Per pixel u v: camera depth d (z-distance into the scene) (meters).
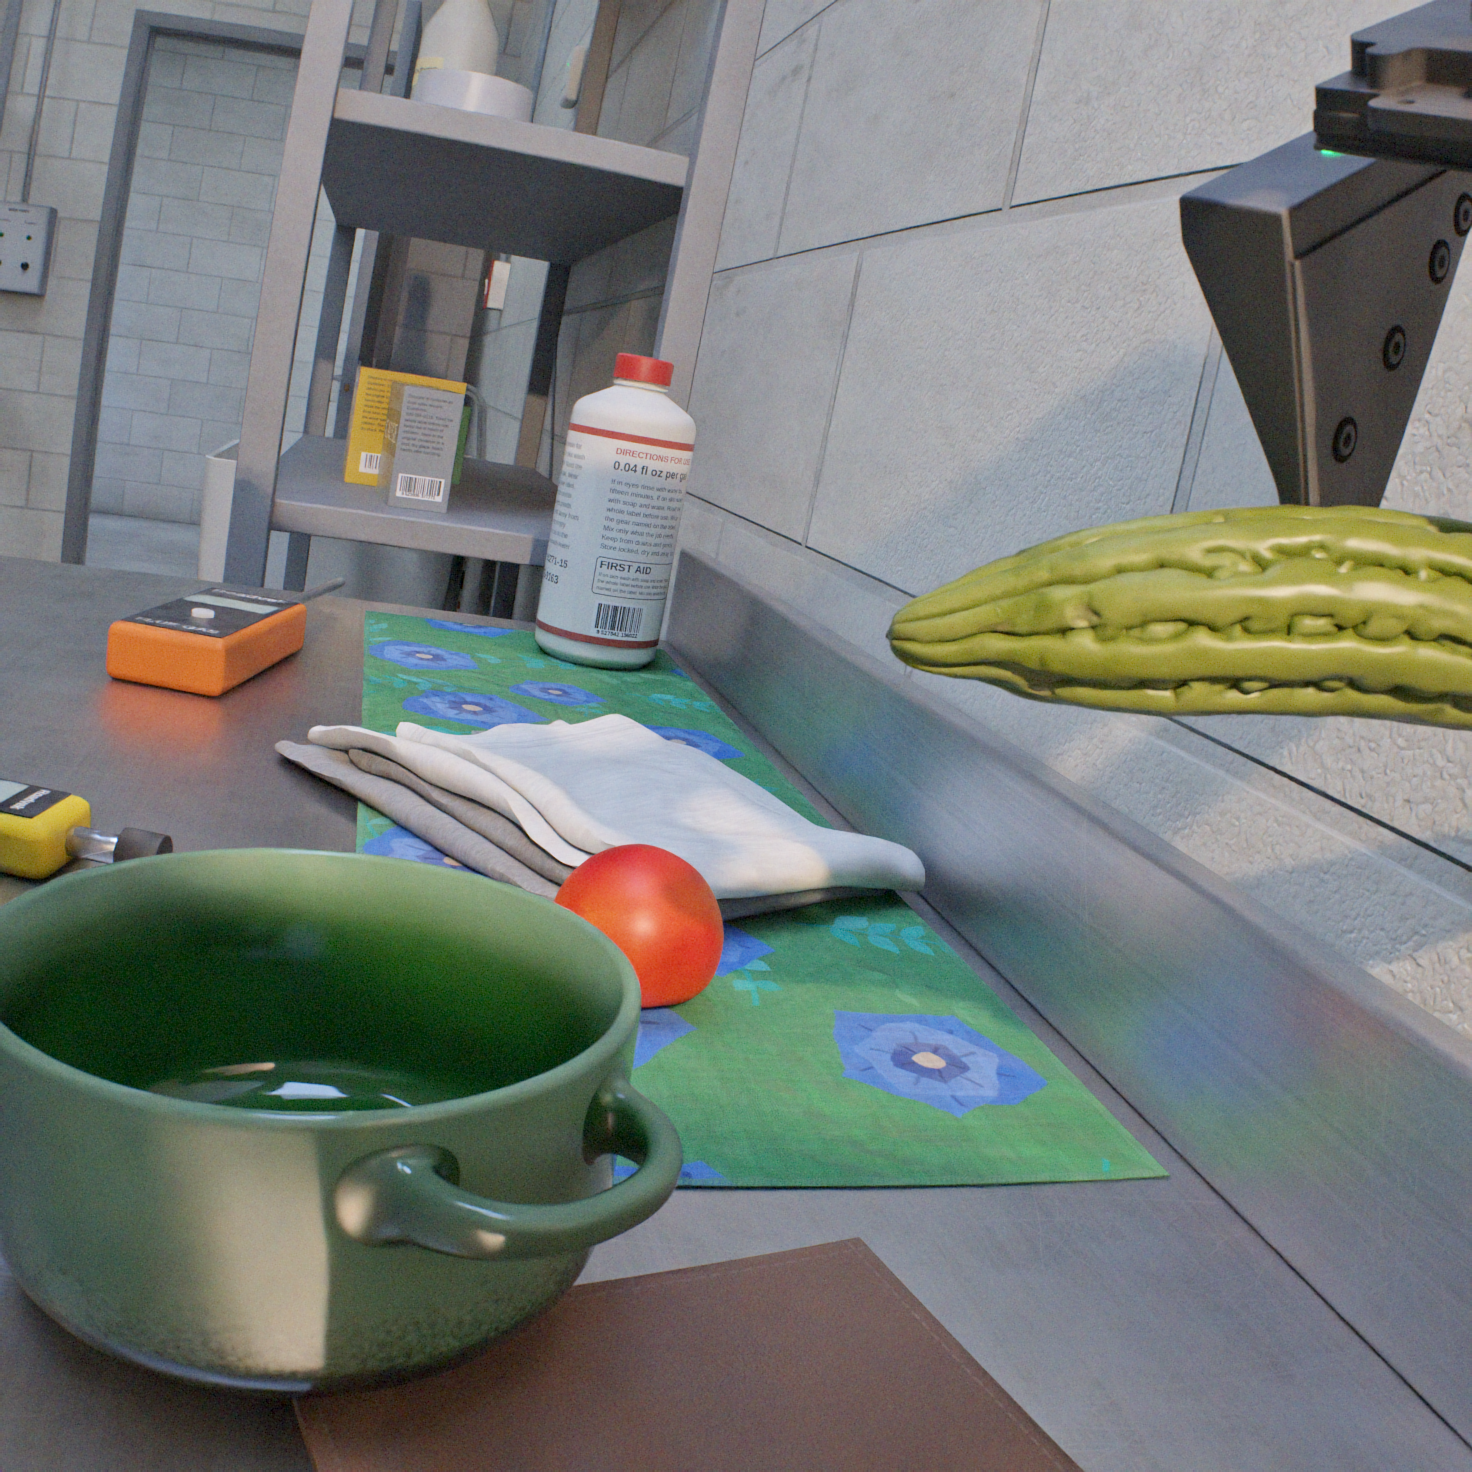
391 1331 0.211
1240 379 0.210
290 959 0.319
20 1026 0.252
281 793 0.557
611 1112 0.236
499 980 0.315
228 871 0.309
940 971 0.505
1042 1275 0.318
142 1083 0.297
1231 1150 0.368
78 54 3.852
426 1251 0.210
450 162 1.240
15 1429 0.203
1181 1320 0.307
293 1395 0.212
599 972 0.285
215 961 0.309
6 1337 0.223
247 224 6.824
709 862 0.487
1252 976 0.370
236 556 1.134
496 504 1.470
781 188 0.997
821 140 0.913
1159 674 0.196
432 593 2.564
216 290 6.882
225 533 2.417
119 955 0.288
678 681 0.946
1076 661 0.198
